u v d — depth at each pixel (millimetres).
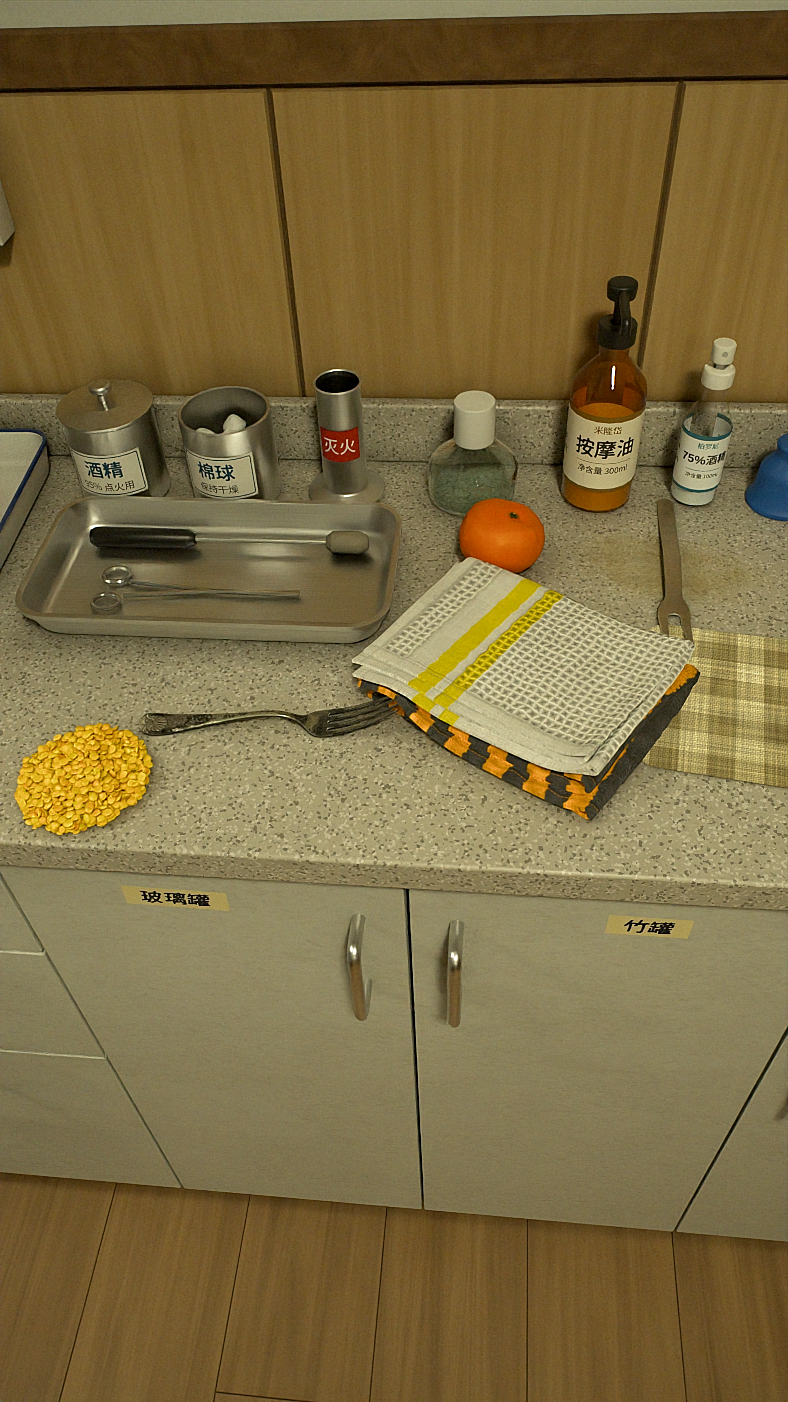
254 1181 1192
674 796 672
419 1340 1198
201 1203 1312
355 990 733
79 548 878
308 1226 1288
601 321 789
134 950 796
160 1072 974
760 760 687
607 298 836
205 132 771
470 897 693
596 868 637
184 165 790
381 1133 1038
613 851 645
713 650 761
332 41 717
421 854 649
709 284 819
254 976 809
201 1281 1250
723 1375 1162
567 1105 940
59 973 839
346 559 853
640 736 693
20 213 830
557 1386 1161
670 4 687
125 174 799
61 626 792
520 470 934
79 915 763
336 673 764
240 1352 1197
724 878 628
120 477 882
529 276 829
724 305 831
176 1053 937
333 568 846
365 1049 891
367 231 814
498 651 735
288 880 671
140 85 749
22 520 898
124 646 794
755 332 845
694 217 783
